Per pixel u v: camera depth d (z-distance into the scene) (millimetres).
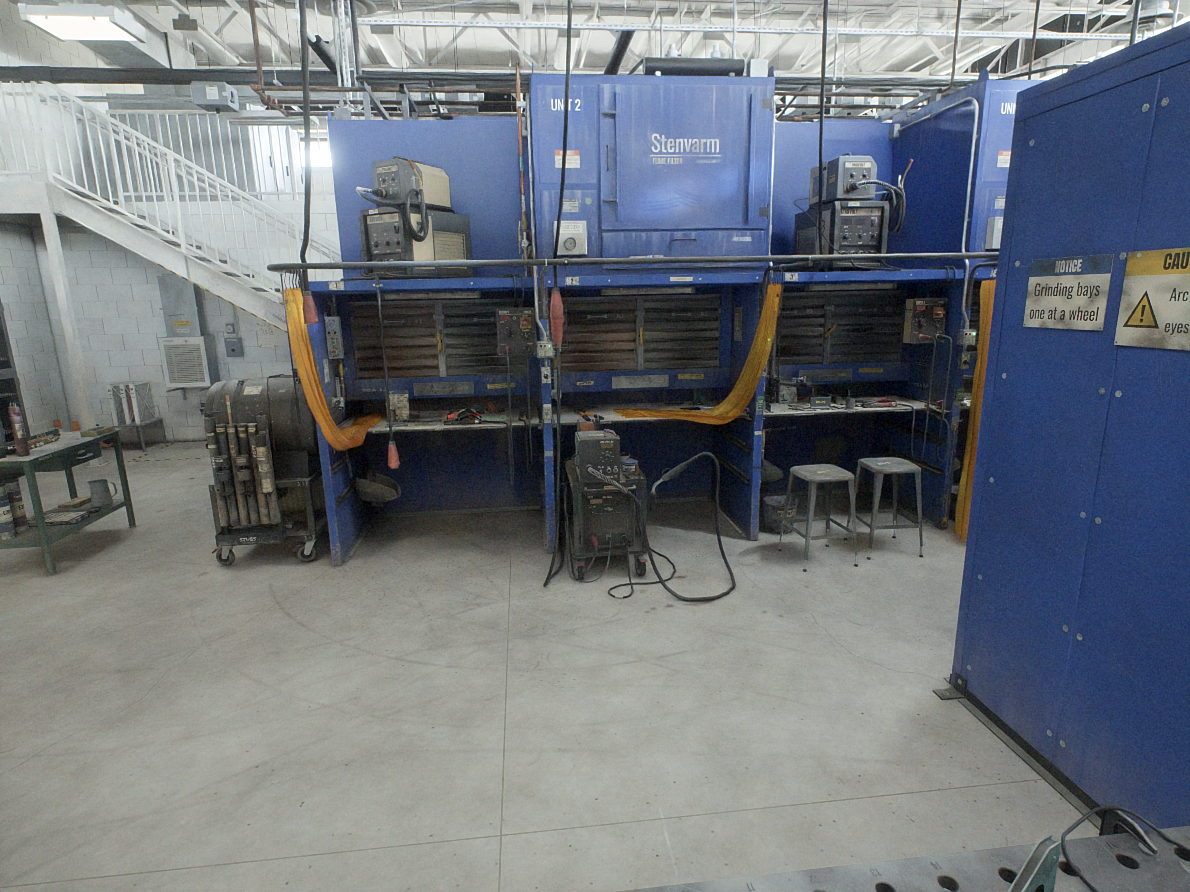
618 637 3429
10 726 2804
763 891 986
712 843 2127
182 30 7853
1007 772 2411
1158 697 1968
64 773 2513
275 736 2701
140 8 9778
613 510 4154
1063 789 2317
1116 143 2023
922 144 4878
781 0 7906
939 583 3980
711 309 4935
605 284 4213
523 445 5428
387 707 2879
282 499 4995
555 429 5427
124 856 2126
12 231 7620
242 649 3391
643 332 4875
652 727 2706
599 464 3962
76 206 6910
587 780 2417
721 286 4717
